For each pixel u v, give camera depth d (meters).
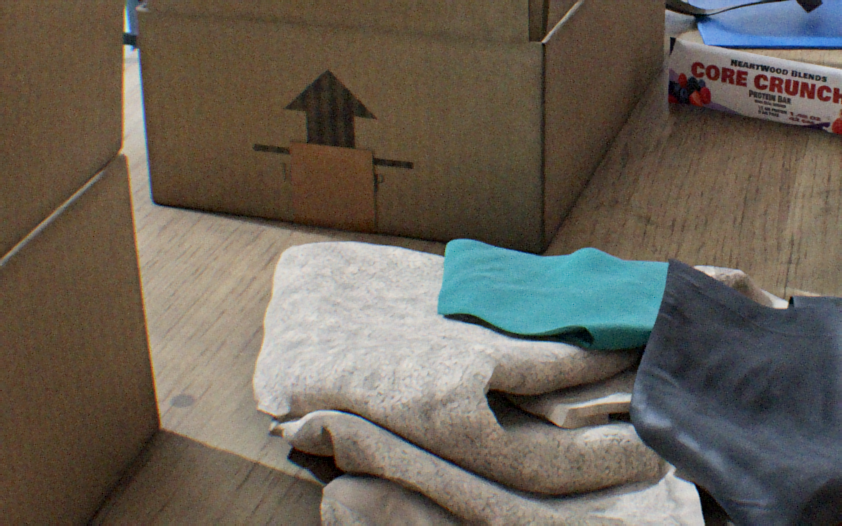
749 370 0.626
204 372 0.634
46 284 0.484
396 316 0.629
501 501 0.500
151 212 0.784
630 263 0.678
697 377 0.606
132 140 0.878
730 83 0.951
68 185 0.497
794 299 0.687
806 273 0.758
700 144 0.916
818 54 1.090
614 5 0.870
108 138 0.526
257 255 0.744
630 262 0.679
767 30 1.128
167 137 0.777
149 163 0.785
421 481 0.507
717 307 0.657
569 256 0.689
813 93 0.930
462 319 0.626
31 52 0.453
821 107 0.930
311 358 0.576
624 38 0.907
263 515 0.540
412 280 0.674
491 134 0.744
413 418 0.535
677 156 0.896
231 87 0.760
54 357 0.492
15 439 0.463
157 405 0.584
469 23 0.725
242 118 0.766
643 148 0.906
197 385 0.623
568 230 0.793
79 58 0.490
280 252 0.749
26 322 0.470
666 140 0.919
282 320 0.629
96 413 0.526
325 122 0.758
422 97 0.744
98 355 0.527
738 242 0.789
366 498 0.518
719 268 0.693
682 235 0.794
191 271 0.723
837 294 0.738
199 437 0.585
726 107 0.960
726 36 1.109
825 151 0.914
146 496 0.543
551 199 0.766
